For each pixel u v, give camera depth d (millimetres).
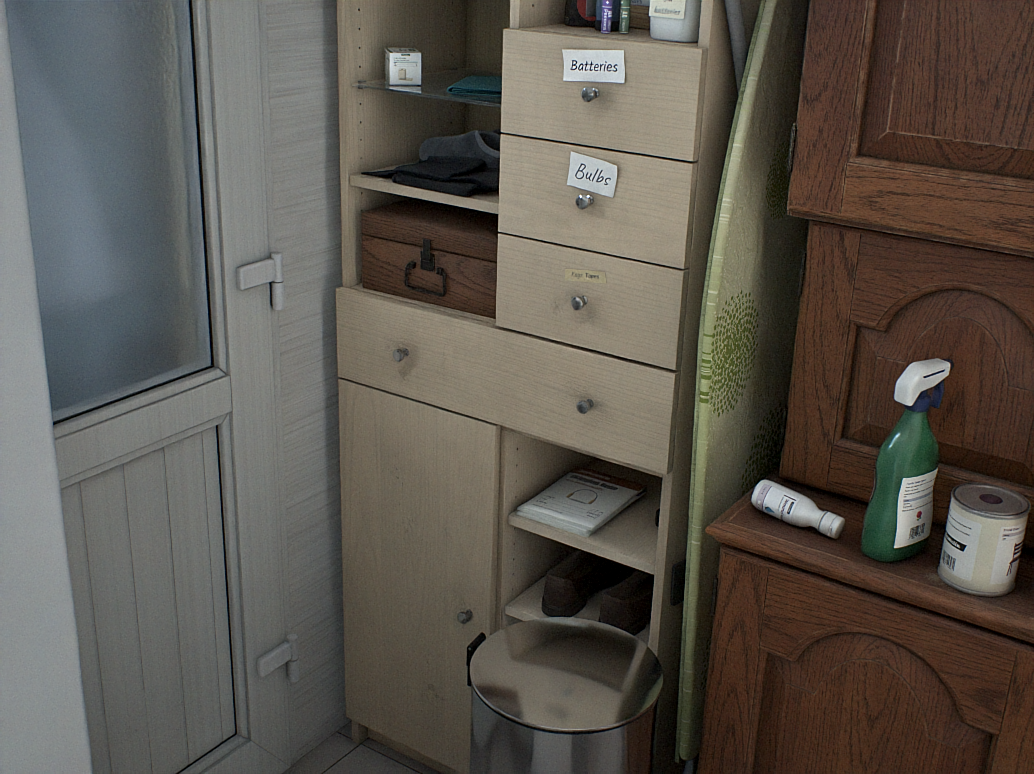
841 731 1791
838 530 1753
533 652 1906
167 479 2095
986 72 1526
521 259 2015
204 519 2192
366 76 2182
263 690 2405
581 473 2368
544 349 2042
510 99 1939
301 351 2306
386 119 2254
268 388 2219
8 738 1058
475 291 2133
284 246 2204
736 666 1860
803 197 1704
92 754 2096
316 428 2393
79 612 2000
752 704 1864
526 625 1990
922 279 1705
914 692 1709
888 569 1687
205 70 1940
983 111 1542
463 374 2156
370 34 2165
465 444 2200
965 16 1521
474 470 2206
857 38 1601
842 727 1788
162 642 2175
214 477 2188
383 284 2241
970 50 1530
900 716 1729
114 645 2081
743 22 1753
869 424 1816
